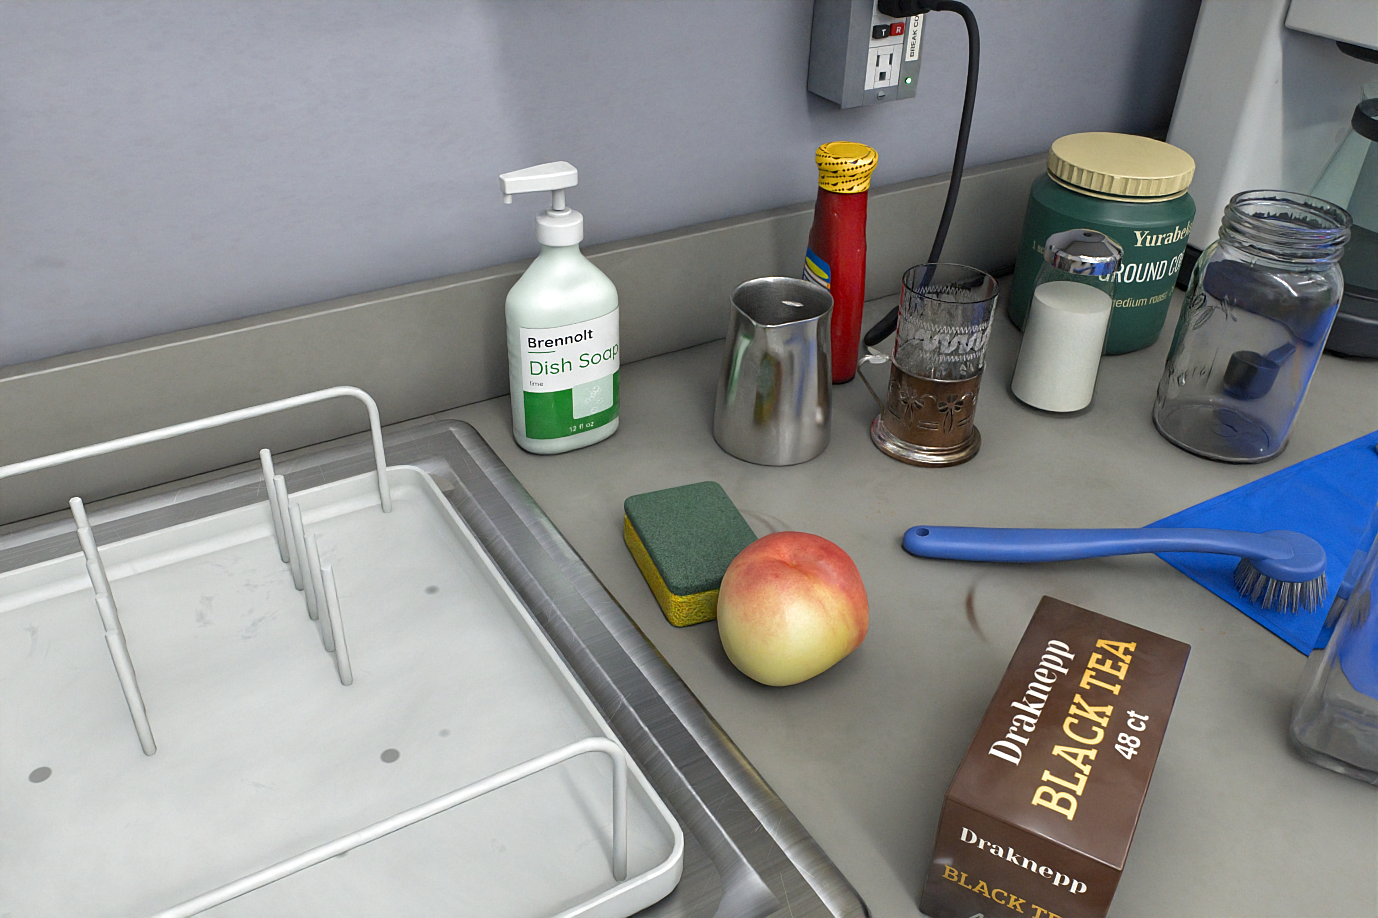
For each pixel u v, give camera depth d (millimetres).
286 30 698
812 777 582
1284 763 597
